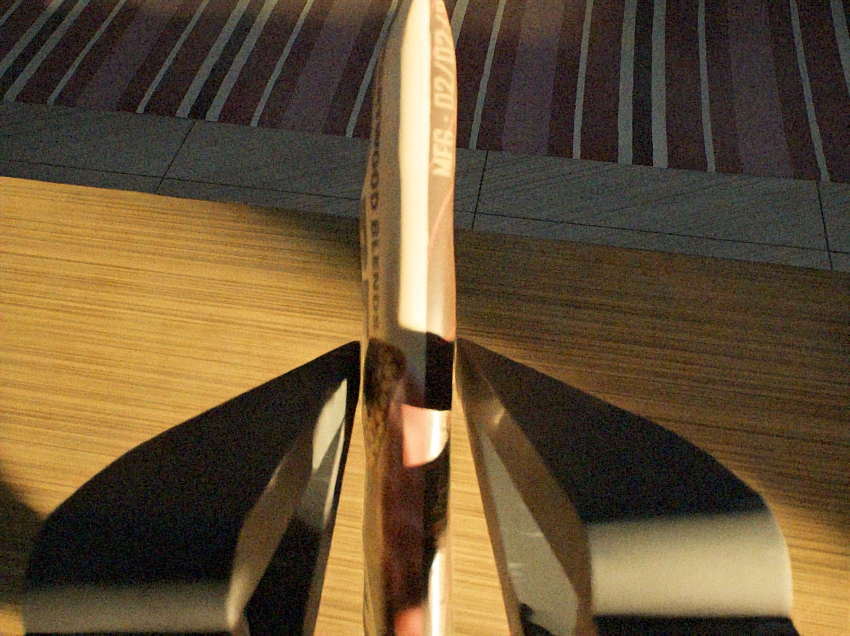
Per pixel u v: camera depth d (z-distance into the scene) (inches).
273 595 4.16
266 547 3.19
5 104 63.00
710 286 11.61
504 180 55.72
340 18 68.74
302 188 55.91
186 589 2.71
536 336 11.16
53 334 11.48
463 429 10.28
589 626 2.83
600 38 65.52
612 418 3.83
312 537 4.42
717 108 59.46
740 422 10.21
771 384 10.54
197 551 2.74
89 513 2.86
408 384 4.86
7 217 13.01
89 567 2.72
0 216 13.03
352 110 60.82
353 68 64.20
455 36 66.47
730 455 9.92
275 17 69.13
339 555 9.30
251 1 70.83
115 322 11.58
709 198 53.90
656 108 59.71
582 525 2.82
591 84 61.77
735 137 57.37
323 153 58.14
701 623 2.78
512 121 59.37
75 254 12.45
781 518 9.40
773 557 2.79
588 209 53.66
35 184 13.49
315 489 4.67
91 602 2.71
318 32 67.53
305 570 4.27
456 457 10.03
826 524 9.34
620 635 2.74
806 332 11.05
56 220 12.93
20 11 70.95
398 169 4.87
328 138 59.17
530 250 12.17
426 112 4.84
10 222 12.94
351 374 5.30
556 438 3.60
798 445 9.98
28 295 11.95
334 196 55.36
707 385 10.57
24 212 13.07
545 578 4.24
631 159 56.36
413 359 4.85
